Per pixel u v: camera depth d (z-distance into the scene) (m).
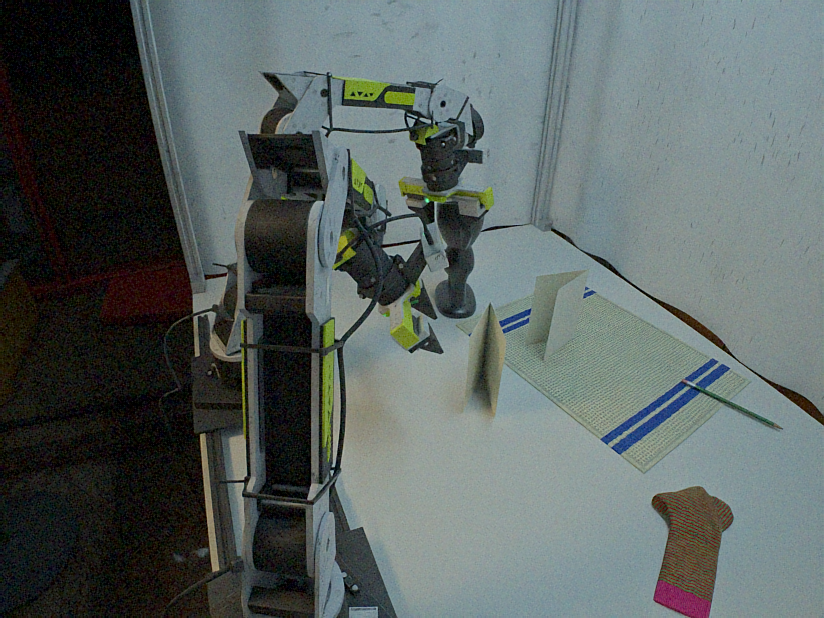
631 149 1.050
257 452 0.398
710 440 0.715
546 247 1.263
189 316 0.734
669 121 0.924
